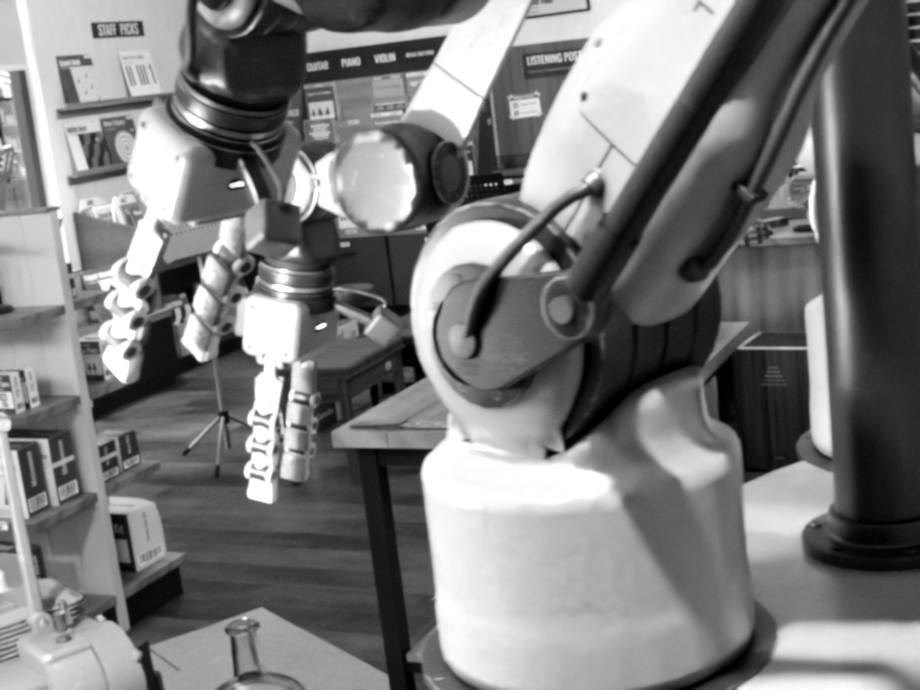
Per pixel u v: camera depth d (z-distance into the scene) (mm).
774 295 5386
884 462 708
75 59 8201
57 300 4078
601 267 503
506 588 589
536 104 8909
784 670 606
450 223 603
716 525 596
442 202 1060
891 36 666
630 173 536
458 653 622
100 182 8414
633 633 581
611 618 580
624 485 573
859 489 718
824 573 709
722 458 600
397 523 5056
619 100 531
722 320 5495
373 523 3332
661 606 583
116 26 8558
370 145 1039
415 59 9071
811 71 498
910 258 691
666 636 585
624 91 528
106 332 827
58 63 8059
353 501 5380
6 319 3920
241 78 719
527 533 578
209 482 5872
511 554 584
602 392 569
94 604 4200
